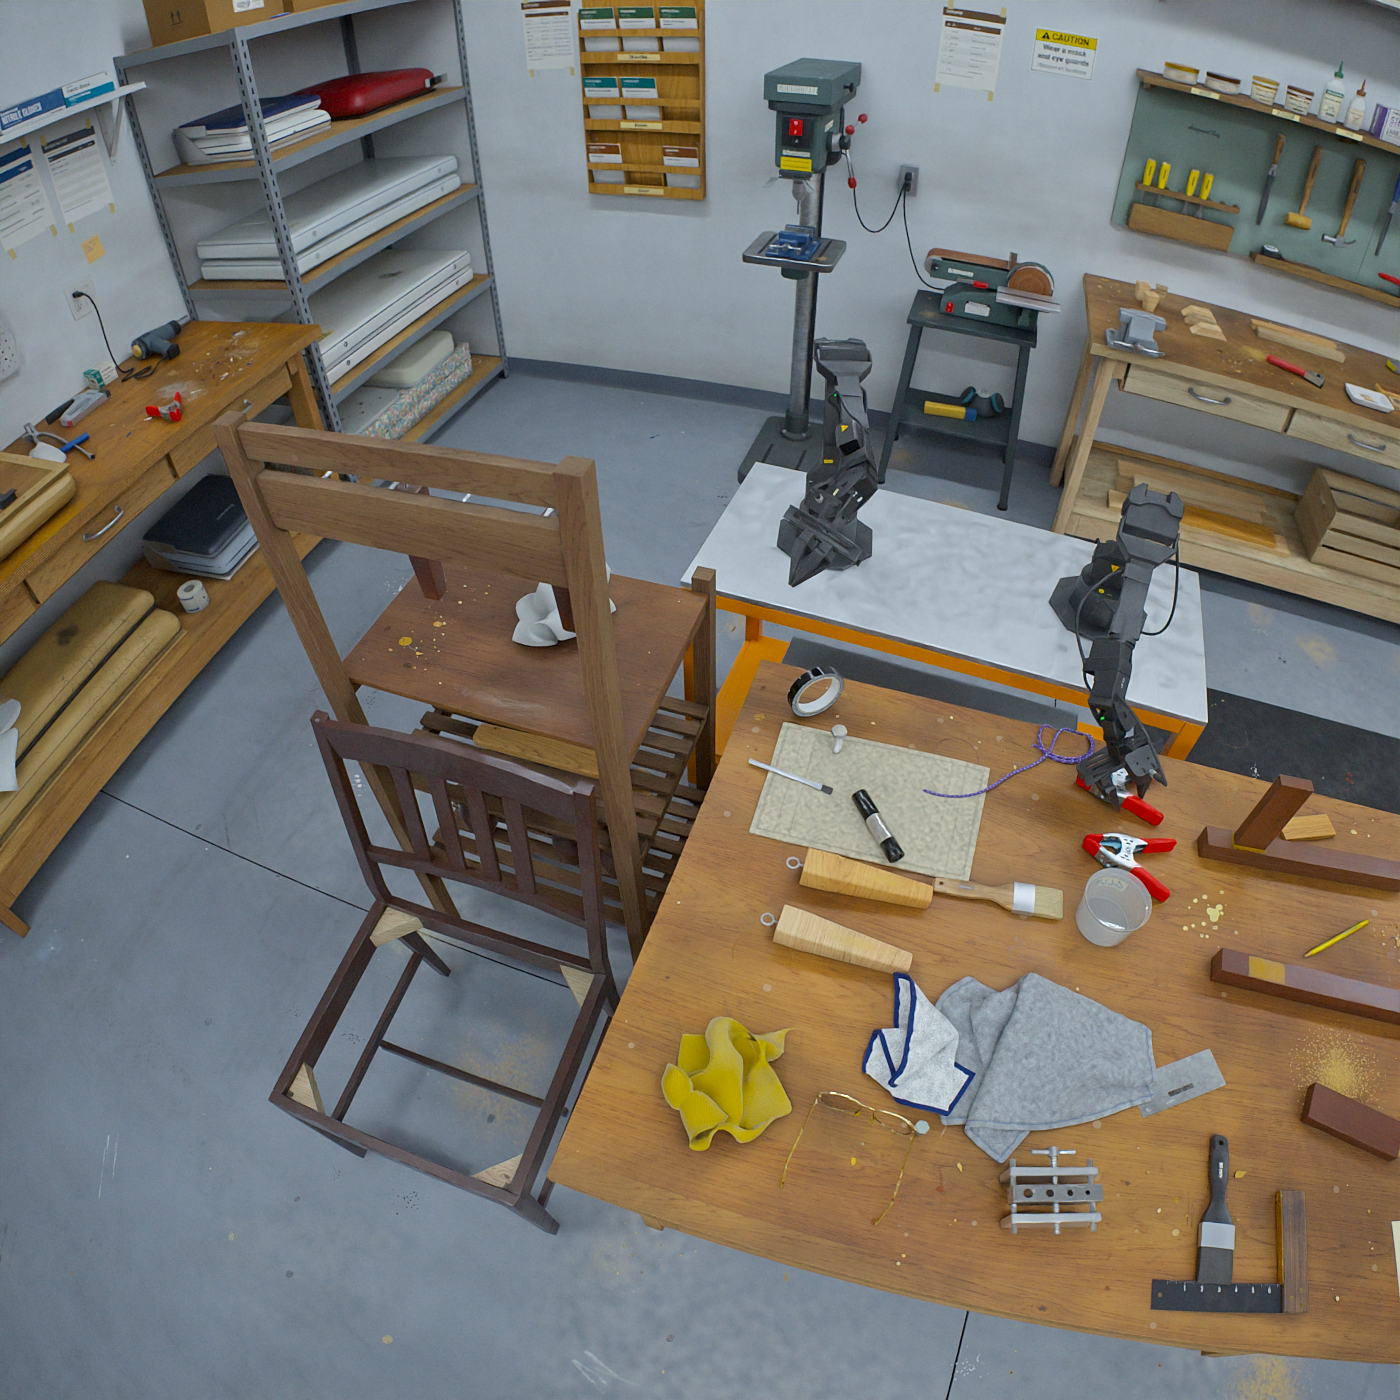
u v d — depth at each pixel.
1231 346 2.465
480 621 1.498
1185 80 2.102
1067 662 1.595
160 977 1.918
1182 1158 0.984
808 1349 1.410
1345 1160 0.949
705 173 3.033
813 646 2.275
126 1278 1.407
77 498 1.910
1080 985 1.172
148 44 2.094
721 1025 1.091
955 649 1.617
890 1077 1.081
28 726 2.002
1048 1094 1.042
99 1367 1.262
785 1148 1.029
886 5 2.385
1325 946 1.177
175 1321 1.361
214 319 2.844
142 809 2.275
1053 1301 0.874
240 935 2.017
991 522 1.897
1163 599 1.725
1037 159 2.610
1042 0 2.210
